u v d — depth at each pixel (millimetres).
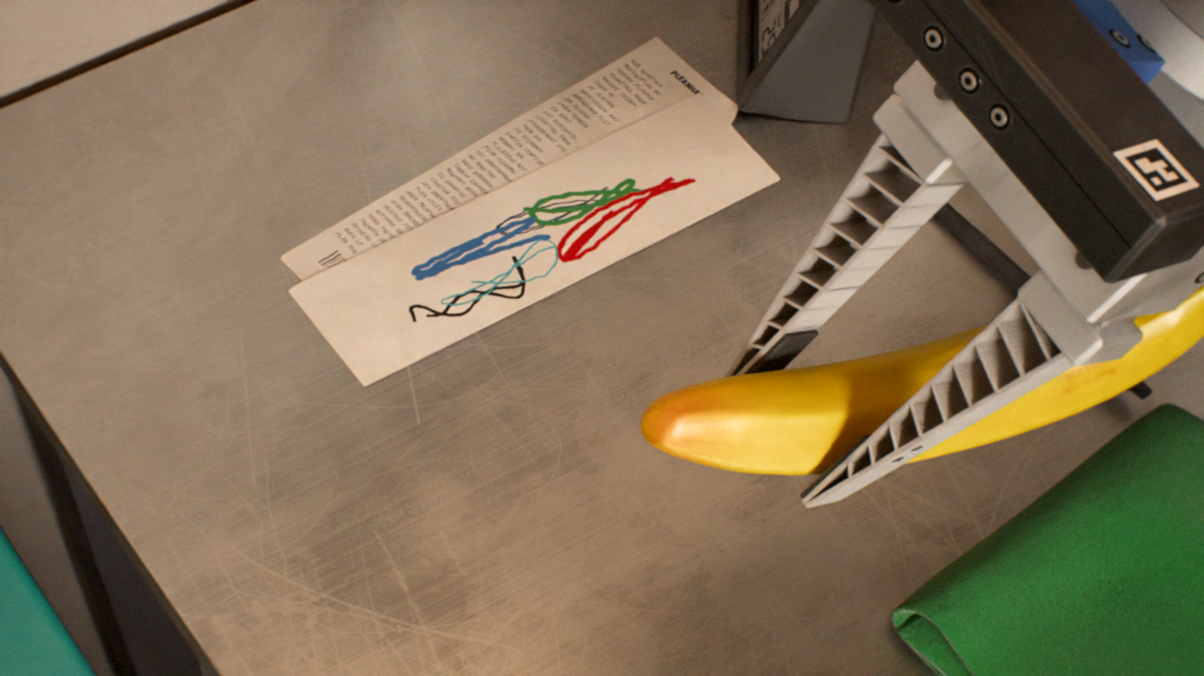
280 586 840
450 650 829
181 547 846
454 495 864
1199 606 843
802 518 866
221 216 930
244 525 853
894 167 651
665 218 939
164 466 865
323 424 879
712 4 1006
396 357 896
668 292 920
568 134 961
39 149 944
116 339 895
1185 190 495
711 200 946
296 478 865
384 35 987
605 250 929
